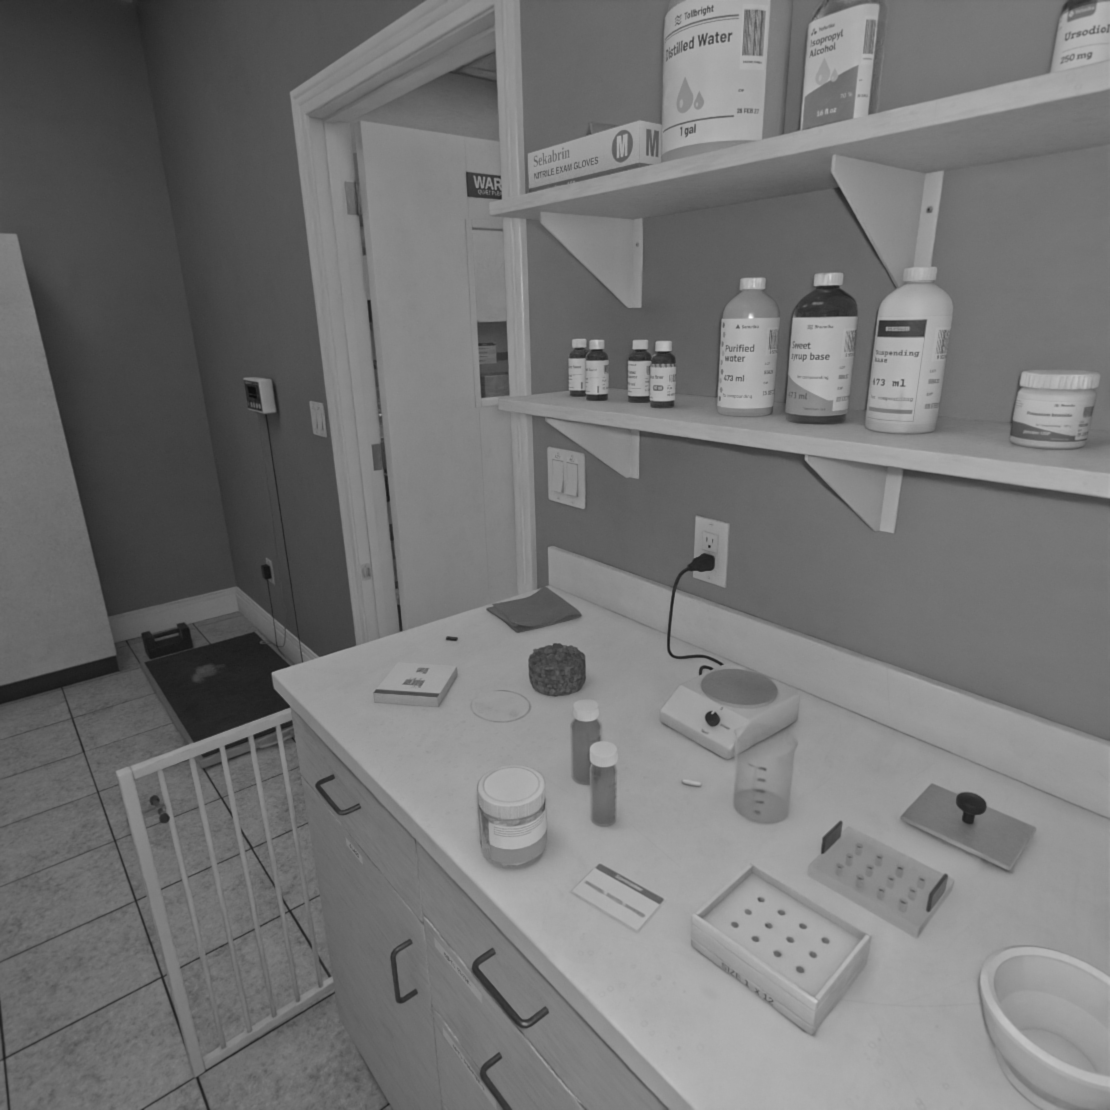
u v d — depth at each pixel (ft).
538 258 4.636
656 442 4.189
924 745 3.223
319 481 8.486
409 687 3.716
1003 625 2.930
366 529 8.040
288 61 6.748
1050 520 2.718
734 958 2.089
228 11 7.562
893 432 2.563
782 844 2.648
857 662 3.419
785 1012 1.987
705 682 3.455
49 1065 5.007
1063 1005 1.898
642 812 2.835
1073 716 2.804
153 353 11.047
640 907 2.378
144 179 10.461
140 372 10.996
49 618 9.806
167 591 11.980
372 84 5.804
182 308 11.152
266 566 10.721
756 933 2.154
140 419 11.144
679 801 2.894
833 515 3.413
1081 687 2.760
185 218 10.304
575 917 2.350
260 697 9.522
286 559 10.127
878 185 2.591
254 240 8.413
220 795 7.828
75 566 9.857
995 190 2.624
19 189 9.616
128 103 10.138
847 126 2.218
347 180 7.031
